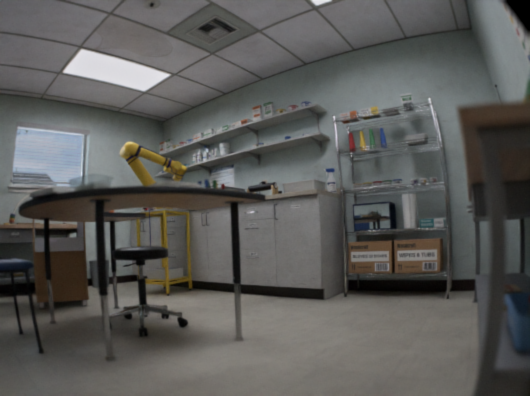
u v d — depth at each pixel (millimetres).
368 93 2814
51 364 1207
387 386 933
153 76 3445
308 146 3314
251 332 1813
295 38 2739
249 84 3810
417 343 1290
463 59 2071
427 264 2217
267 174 3679
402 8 1980
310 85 3253
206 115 4337
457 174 2280
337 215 2879
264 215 2979
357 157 2921
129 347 1547
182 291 3513
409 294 2463
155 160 3485
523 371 427
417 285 2556
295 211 2760
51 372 1118
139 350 1506
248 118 3846
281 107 3521
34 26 2005
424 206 2516
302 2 2149
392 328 1598
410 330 1505
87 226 4029
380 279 2814
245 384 1103
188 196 1419
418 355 1145
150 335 1784
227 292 3353
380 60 2679
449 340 1227
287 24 2502
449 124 2286
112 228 2565
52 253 2447
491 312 481
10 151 3205
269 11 2310
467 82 2092
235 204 1676
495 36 1187
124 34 2501
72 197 1250
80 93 3577
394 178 2705
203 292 3406
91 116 4059
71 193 1252
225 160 3968
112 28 2366
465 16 1777
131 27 2407
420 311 1857
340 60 2982
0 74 2592
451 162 2311
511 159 683
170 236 3899
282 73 3488
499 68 1432
